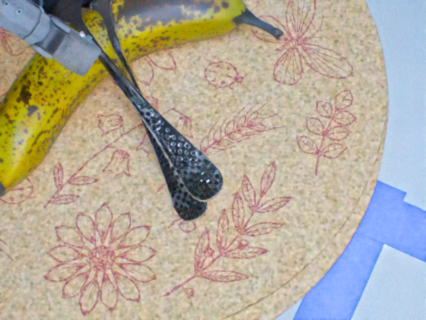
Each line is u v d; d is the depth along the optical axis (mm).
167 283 518
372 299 523
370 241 535
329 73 565
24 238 528
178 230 529
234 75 565
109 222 531
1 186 518
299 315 519
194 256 523
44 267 522
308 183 539
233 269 520
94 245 526
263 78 564
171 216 532
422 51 581
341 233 530
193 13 548
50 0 545
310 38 574
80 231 530
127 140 550
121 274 520
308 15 580
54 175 542
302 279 521
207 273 519
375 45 572
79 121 555
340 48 571
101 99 560
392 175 550
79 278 519
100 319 511
